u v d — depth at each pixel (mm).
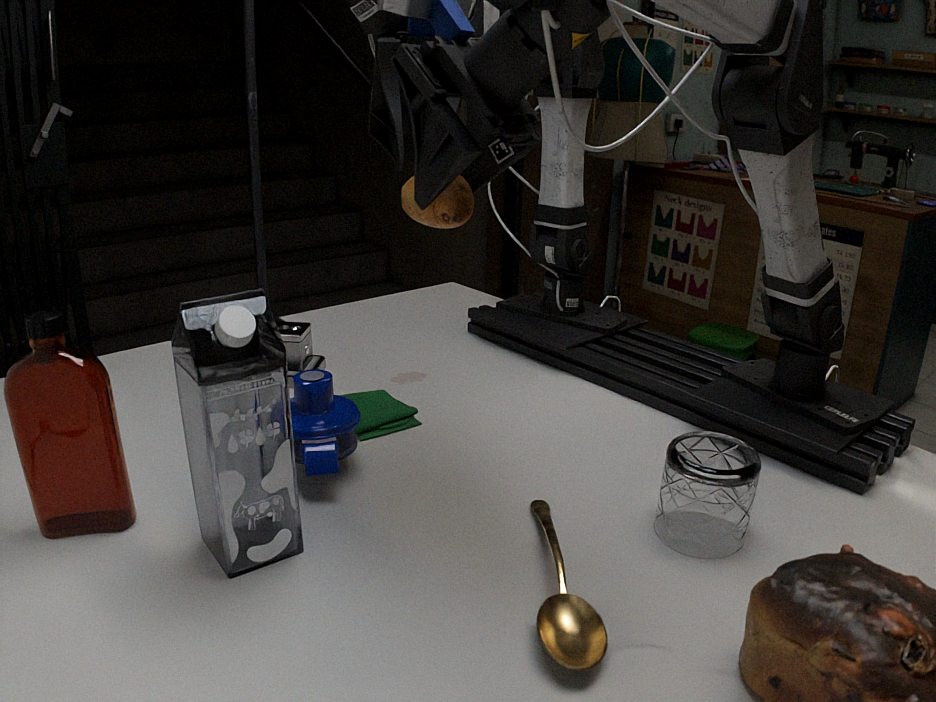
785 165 635
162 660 477
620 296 3332
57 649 475
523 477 739
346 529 645
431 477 736
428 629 524
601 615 539
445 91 517
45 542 598
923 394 2861
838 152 4365
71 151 3487
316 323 1197
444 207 557
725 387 853
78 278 1775
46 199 1668
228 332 505
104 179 3409
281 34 4156
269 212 3771
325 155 4026
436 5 531
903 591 410
